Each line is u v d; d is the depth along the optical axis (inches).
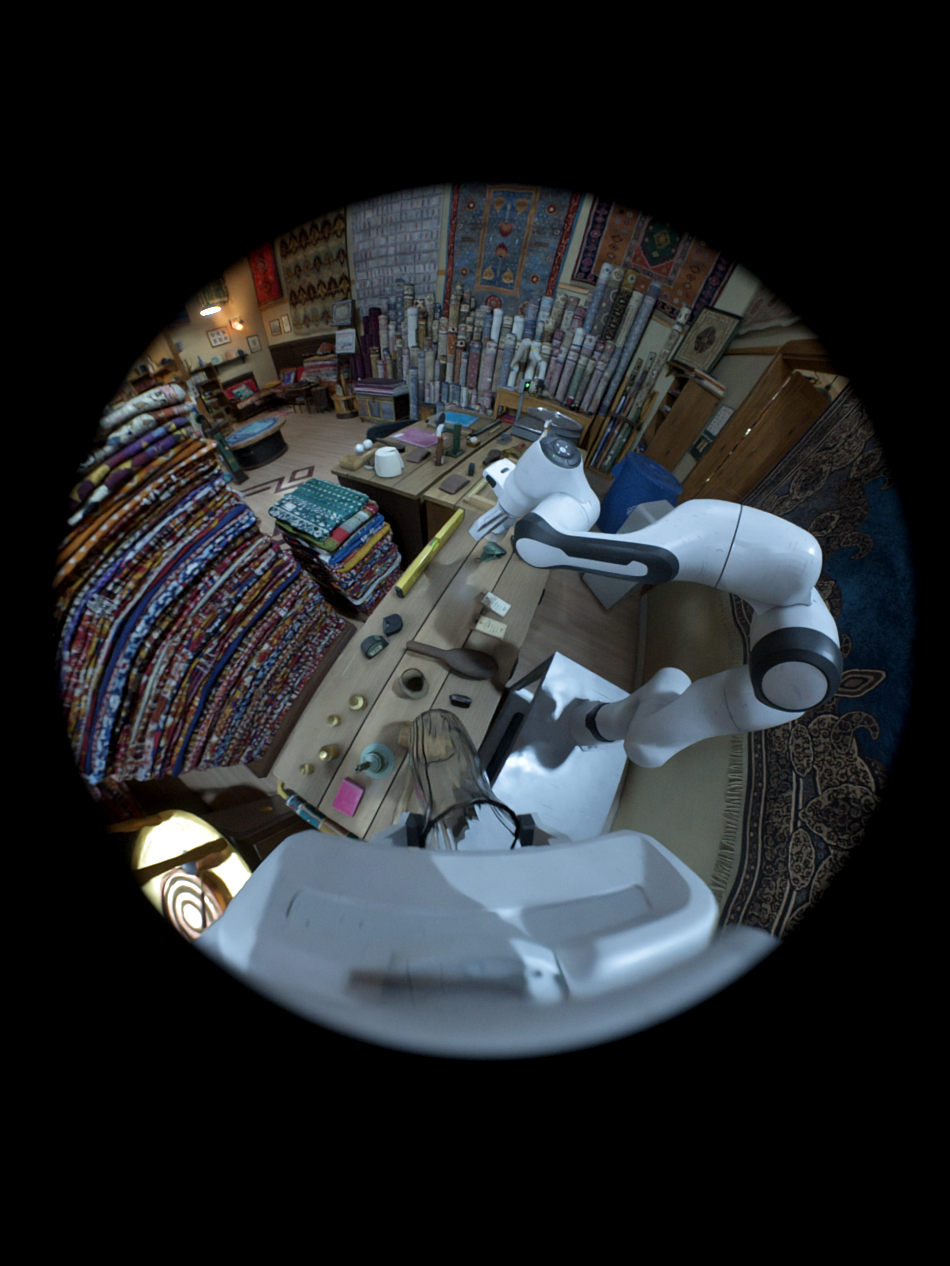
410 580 27.62
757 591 6.70
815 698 4.36
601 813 23.28
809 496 20.45
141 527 9.97
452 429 45.03
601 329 62.38
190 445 11.22
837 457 13.73
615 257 37.17
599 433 116.49
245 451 77.78
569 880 2.63
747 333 31.81
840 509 14.56
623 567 10.48
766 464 46.91
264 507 75.28
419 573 29.30
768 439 40.92
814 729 13.99
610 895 2.22
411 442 51.06
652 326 57.92
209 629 20.62
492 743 46.59
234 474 75.35
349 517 38.69
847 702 10.92
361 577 46.09
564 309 62.40
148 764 12.48
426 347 91.92
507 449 52.13
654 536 8.96
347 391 109.55
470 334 78.69
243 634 26.60
